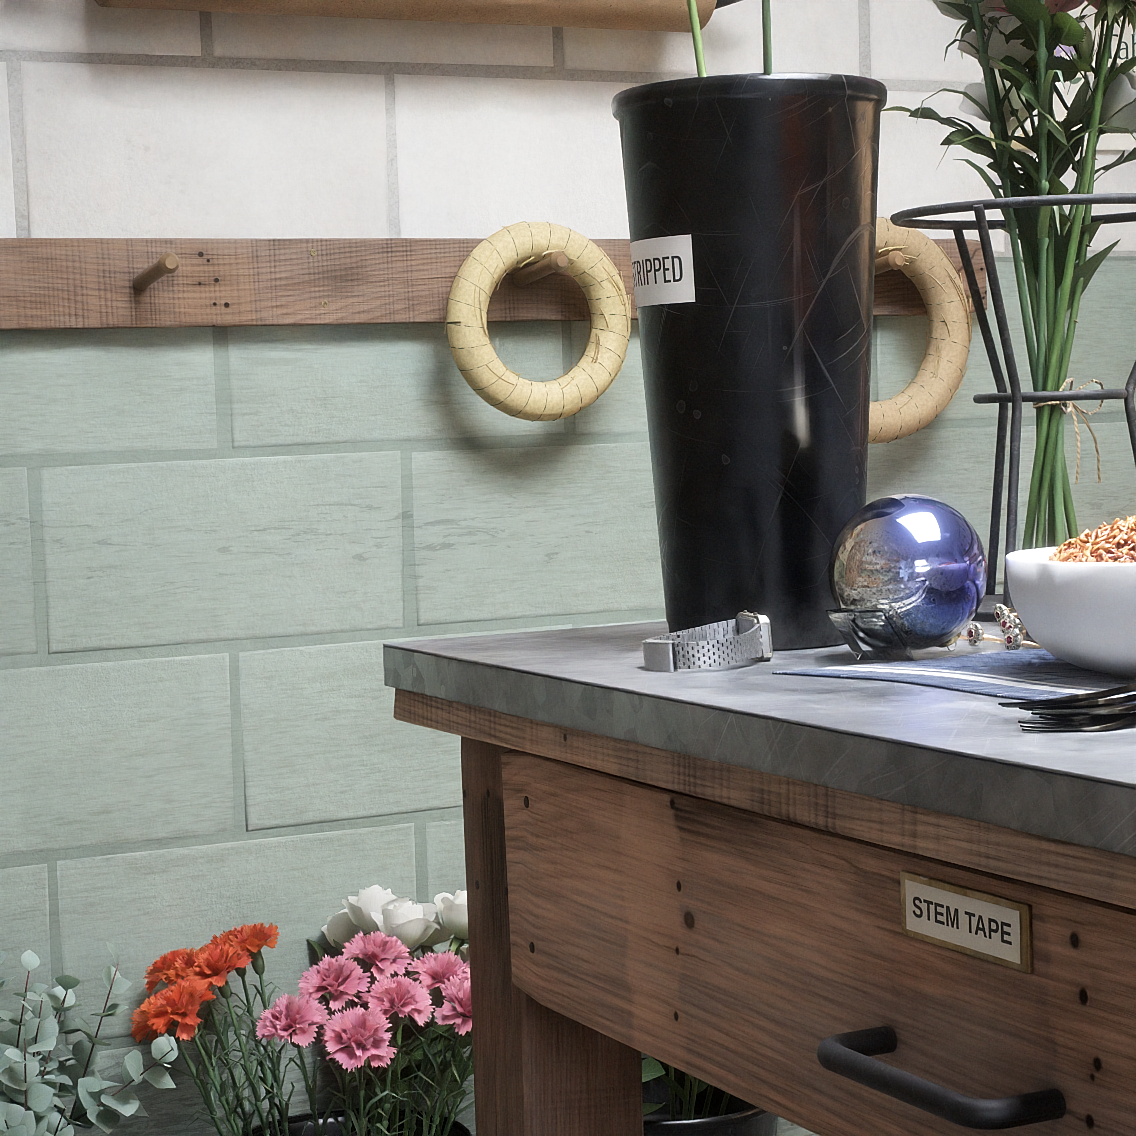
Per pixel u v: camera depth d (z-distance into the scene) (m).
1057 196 1.365
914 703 1.047
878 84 1.287
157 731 2.493
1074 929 0.880
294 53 2.527
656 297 1.294
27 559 2.425
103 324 2.423
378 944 2.323
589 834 1.233
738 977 1.104
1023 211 1.466
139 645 2.480
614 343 2.600
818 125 1.260
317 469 2.557
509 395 2.548
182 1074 2.520
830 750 0.982
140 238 2.437
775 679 1.157
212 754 2.520
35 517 2.429
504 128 2.636
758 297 1.264
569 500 2.691
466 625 2.643
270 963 2.558
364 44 2.561
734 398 1.273
